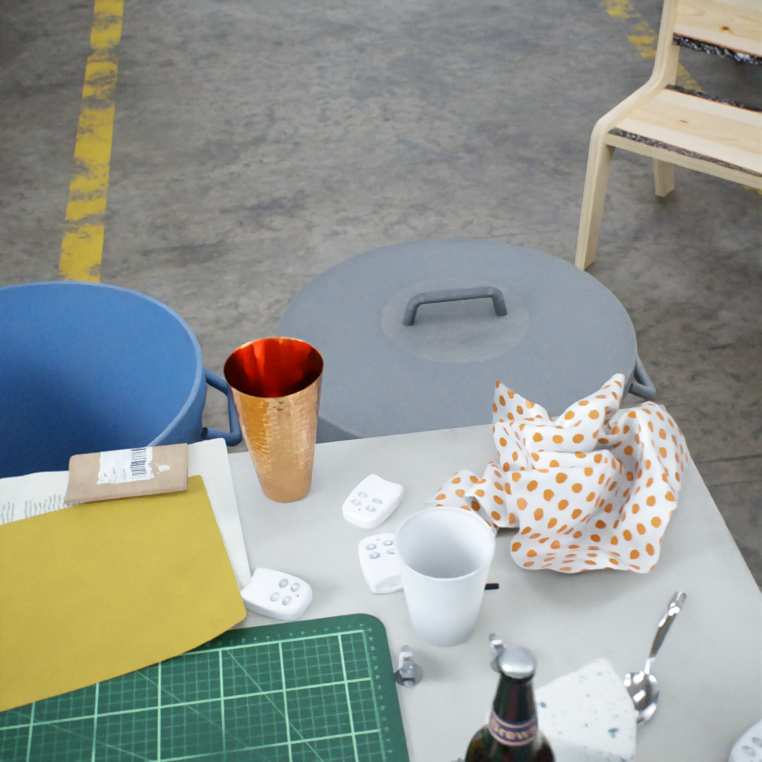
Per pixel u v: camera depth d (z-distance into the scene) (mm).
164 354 1712
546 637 987
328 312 1613
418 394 1466
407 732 916
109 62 3759
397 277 1667
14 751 906
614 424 1146
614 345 1552
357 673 958
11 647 986
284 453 1064
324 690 946
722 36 2615
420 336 1546
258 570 1033
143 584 1039
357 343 1546
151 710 934
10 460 1850
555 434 1061
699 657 968
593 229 2718
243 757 899
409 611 981
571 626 995
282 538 1082
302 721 923
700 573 1040
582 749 830
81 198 3074
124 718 928
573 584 1032
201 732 917
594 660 967
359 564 1055
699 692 941
